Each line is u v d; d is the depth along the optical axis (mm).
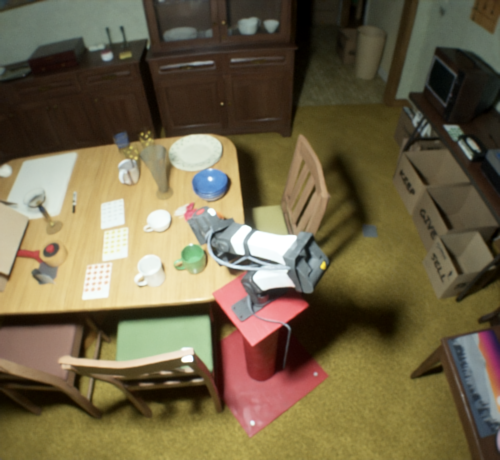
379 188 2599
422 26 2702
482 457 1037
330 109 3307
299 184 1616
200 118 2793
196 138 1742
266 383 1715
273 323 1112
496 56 1957
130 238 1386
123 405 1654
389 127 3113
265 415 1612
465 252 2106
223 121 2839
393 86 3158
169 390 1708
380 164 2776
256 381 1723
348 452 1491
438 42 2584
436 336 1841
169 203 1503
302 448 1516
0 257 1152
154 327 1450
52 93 2380
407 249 2233
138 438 1551
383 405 1623
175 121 2791
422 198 2220
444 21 2435
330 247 2262
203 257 1233
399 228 2347
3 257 1162
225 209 1472
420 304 1975
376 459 1459
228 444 1537
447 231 1953
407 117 2704
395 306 1976
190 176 1609
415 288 2045
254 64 2478
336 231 2345
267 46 2399
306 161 1528
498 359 1268
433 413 1574
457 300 1958
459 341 1335
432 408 1591
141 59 2427
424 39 2782
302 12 5046
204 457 1499
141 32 2573
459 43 2316
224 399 1667
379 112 3277
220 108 2740
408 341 1834
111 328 1931
